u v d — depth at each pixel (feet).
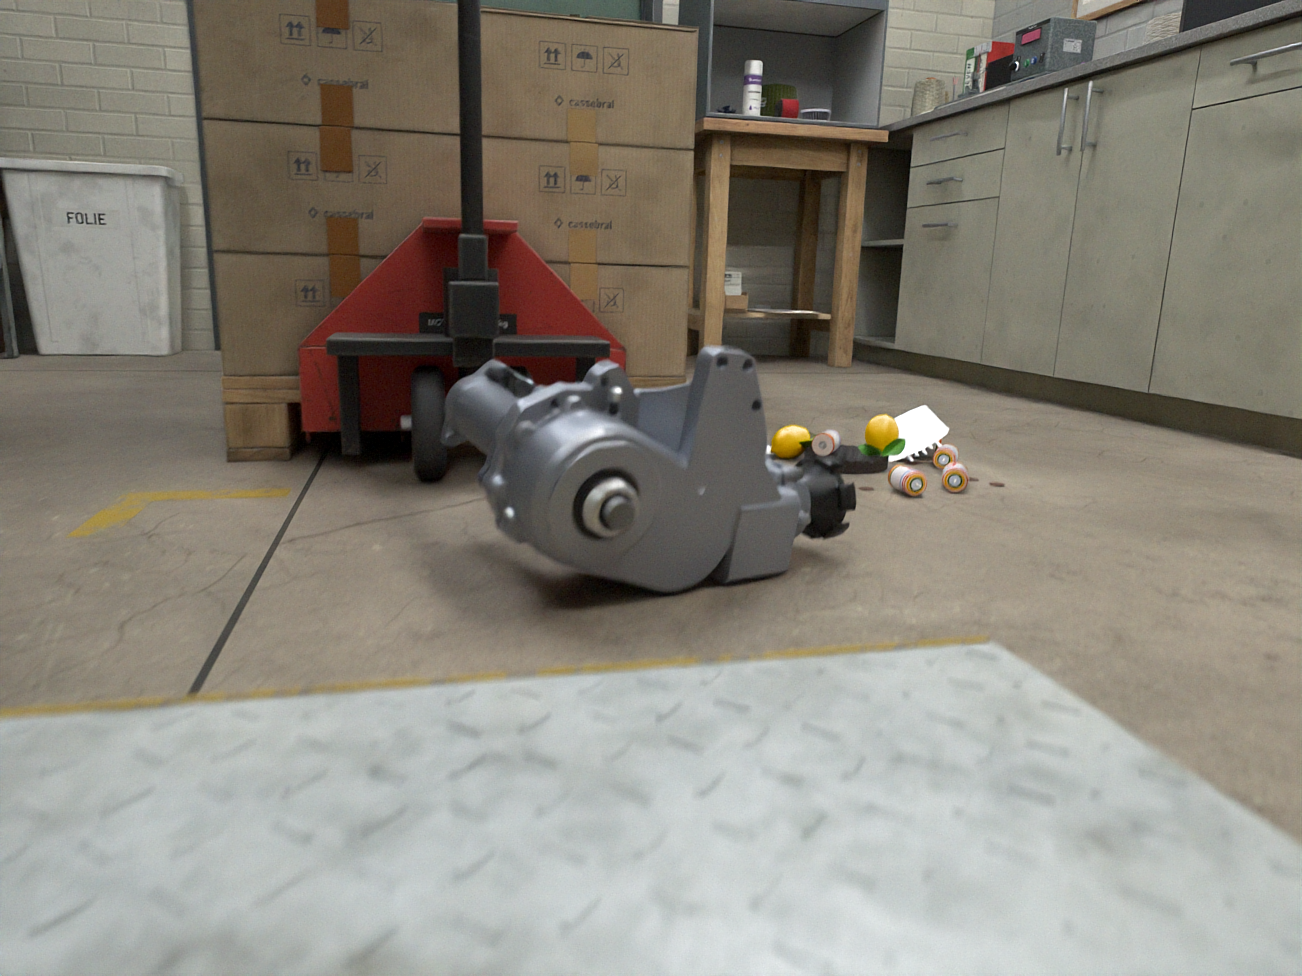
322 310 4.892
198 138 10.511
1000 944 1.219
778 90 11.058
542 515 2.655
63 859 1.334
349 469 4.860
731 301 10.993
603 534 2.701
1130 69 7.268
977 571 3.451
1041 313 8.401
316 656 2.529
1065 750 1.727
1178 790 1.607
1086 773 1.654
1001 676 2.053
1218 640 2.839
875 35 10.679
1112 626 2.931
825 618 2.926
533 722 1.773
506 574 3.257
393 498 4.279
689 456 2.887
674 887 1.313
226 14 4.475
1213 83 6.509
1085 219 7.808
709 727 1.781
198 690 2.305
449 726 1.755
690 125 5.134
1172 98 6.868
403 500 4.248
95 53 10.118
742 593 3.134
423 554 3.456
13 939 1.175
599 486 2.678
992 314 9.131
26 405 6.627
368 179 4.801
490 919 1.237
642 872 1.343
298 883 1.297
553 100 4.929
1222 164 6.453
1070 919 1.266
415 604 2.941
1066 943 1.224
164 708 1.792
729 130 10.192
